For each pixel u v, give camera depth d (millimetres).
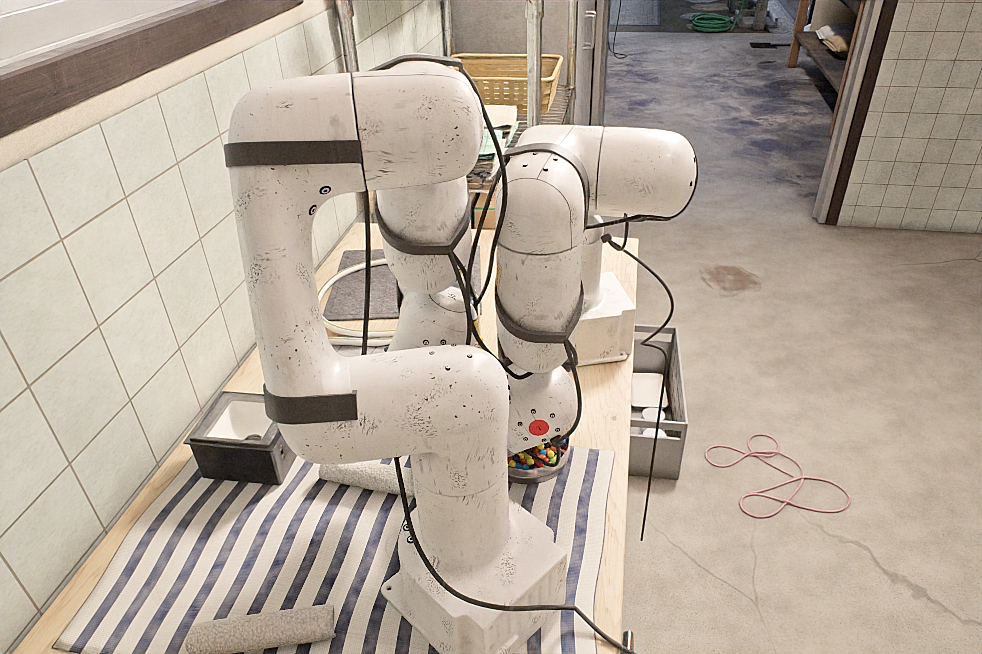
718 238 2978
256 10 960
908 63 2633
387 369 502
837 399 2095
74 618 662
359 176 467
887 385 2142
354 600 670
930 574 1587
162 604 672
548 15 1880
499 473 553
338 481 782
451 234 595
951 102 2680
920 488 1798
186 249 854
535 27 1151
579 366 964
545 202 572
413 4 1623
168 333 833
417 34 1671
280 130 441
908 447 1921
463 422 503
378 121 449
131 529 750
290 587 684
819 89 4722
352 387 492
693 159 647
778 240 2946
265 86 456
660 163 624
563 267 608
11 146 604
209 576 698
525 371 718
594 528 731
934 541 1661
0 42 618
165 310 824
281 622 622
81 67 666
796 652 1445
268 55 1005
